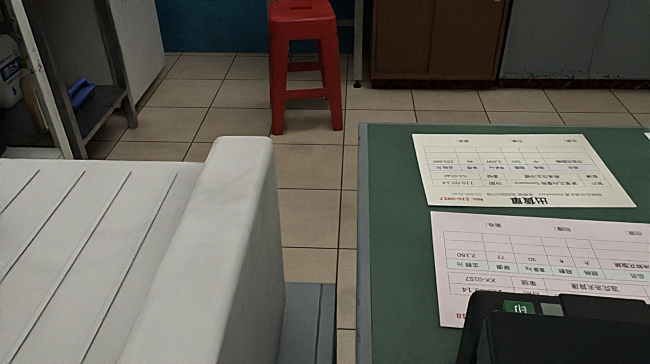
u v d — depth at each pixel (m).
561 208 0.546
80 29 2.106
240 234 0.337
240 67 2.736
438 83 2.472
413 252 0.495
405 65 2.429
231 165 0.401
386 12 2.298
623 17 2.250
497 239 0.507
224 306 0.289
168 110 2.355
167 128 2.221
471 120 2.236
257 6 2.754
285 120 2.262
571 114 2.264
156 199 0.414
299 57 2.834
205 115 2.311
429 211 0.545
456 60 2.378
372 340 0.414
